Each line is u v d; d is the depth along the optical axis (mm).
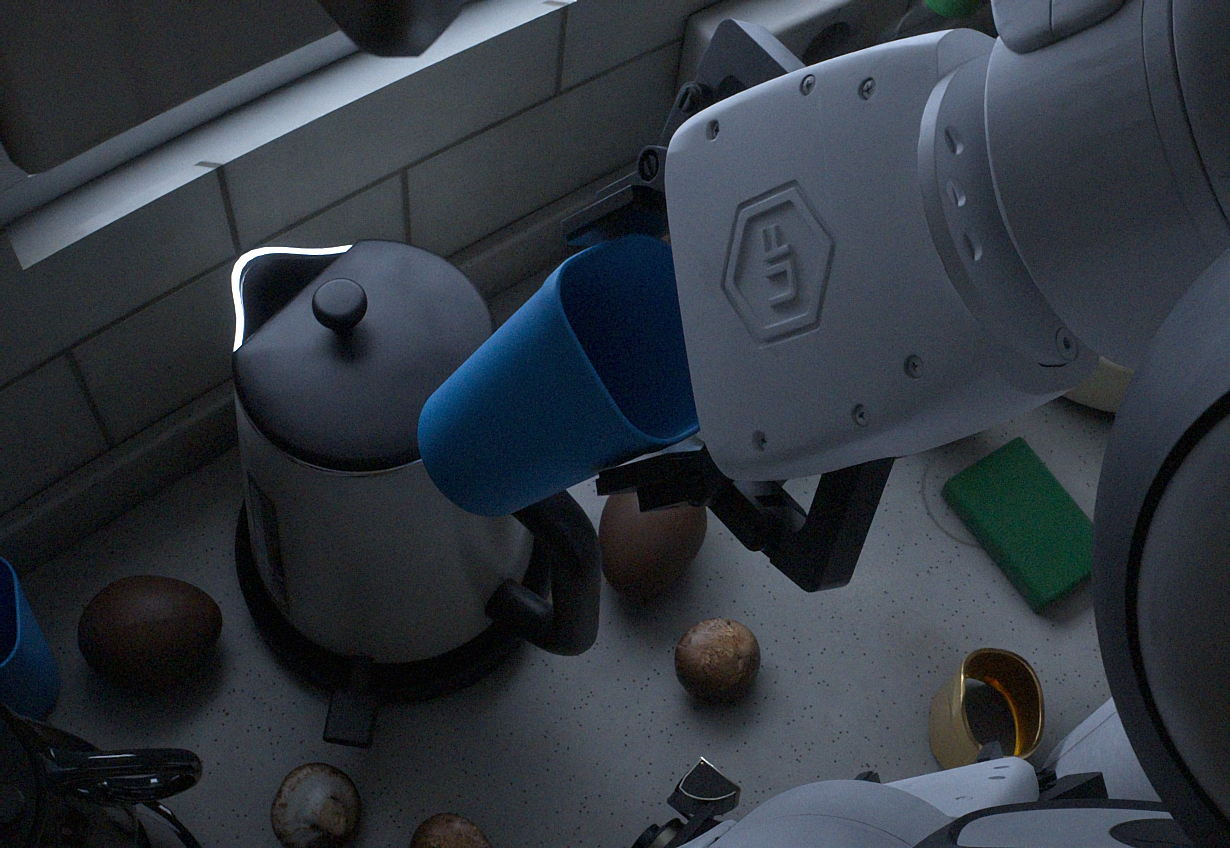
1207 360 163
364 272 585
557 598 627
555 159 799
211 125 600
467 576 662
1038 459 882
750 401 351
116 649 638
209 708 689
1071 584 847
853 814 342
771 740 769
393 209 720
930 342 313
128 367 648
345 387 556
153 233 590
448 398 433
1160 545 163
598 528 800
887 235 316
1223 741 160
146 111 145
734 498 387
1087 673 841
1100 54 259
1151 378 178
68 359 607
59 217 557
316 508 574
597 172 845
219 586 720
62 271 561
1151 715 170
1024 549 848
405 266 592
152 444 696
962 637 830
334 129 633
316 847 657
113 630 638
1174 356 173
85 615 644
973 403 316
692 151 359
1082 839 270
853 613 819
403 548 609
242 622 715
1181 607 160
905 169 312
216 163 592
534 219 826
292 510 583
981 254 301
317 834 655
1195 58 244
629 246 427
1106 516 181
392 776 702
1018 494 865
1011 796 432
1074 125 262
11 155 136
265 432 544
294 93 621
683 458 395
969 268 297
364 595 634
